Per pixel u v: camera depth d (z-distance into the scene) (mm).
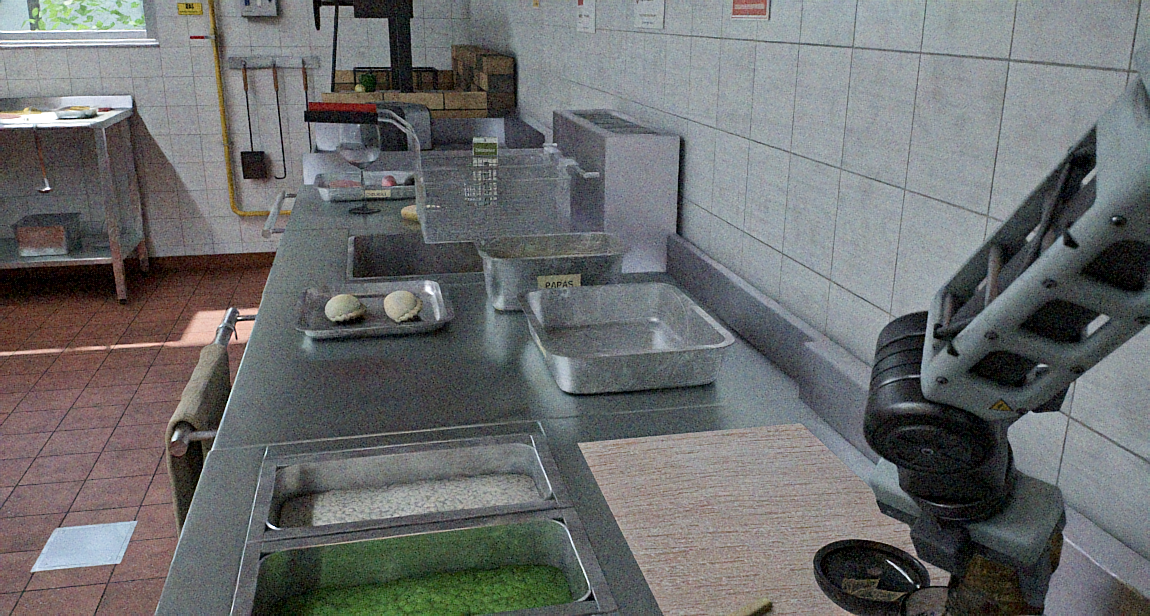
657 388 1265
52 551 2494
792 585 838
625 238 1810
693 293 1693
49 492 2804
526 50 3439
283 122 5062
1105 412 787
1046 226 422
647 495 990
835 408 1145
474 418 1176
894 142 1079
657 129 1860
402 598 884
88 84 4800
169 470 1196
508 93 3696
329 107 1941
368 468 1073
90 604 2276
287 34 4937
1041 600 663
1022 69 862
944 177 990
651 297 1535
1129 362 758
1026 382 490
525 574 922
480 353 1401
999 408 488
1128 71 740
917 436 521
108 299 4671
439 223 1991
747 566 866
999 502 585
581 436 1128
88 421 3291
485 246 1685
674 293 1488
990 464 552
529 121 3235
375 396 1243
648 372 1249
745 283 1486
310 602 883
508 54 3867
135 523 2639
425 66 5134
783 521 942
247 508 964
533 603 879
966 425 502
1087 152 408
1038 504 583
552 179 1835
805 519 947
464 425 1157
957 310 509
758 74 1436
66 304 4588
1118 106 385
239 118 5008
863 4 1128
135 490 2823
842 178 1201
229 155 5005
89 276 5069
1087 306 412
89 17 6741
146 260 5043
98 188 4959
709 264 1604
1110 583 721
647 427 1153
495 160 2281
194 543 900
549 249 1721
